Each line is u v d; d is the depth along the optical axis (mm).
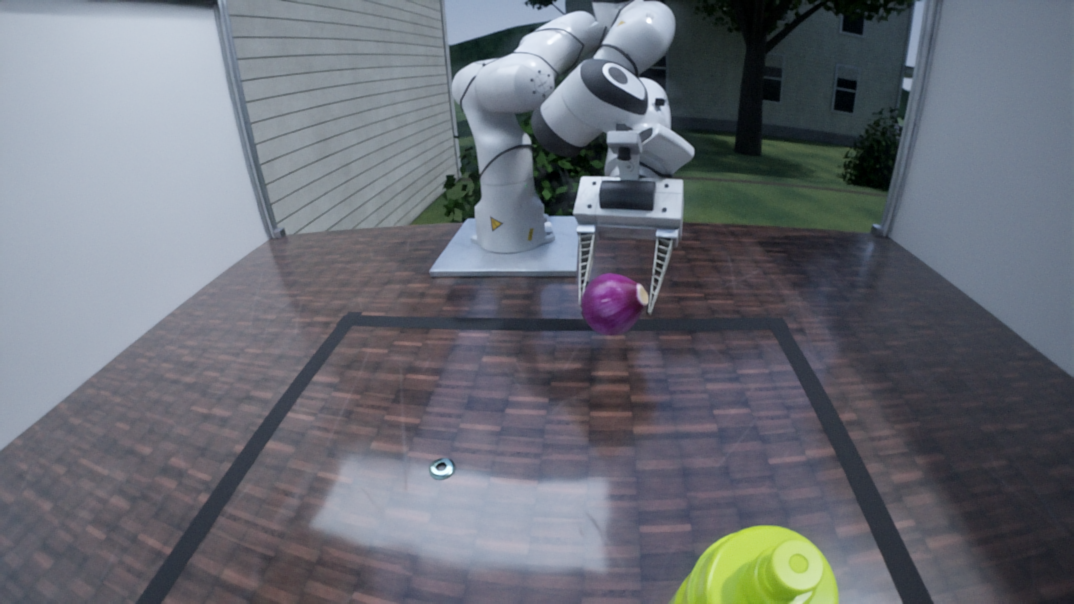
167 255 717
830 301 628
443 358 567
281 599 259
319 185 2176
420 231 1012
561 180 2125
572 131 548
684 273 744
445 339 607
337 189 2373
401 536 330
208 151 813
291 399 492
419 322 650
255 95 1537
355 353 583
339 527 332
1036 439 300
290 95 1793
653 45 589
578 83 485
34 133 391
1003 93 460
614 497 363
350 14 2190
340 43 2153
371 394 505
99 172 524
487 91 660
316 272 848
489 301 695
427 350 585
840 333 547
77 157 474
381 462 408
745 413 438
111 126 534
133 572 248
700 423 434
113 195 562
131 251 617
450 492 376
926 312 568
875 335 531
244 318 689
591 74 475
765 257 790
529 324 630
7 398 363
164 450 391
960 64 544
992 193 522
